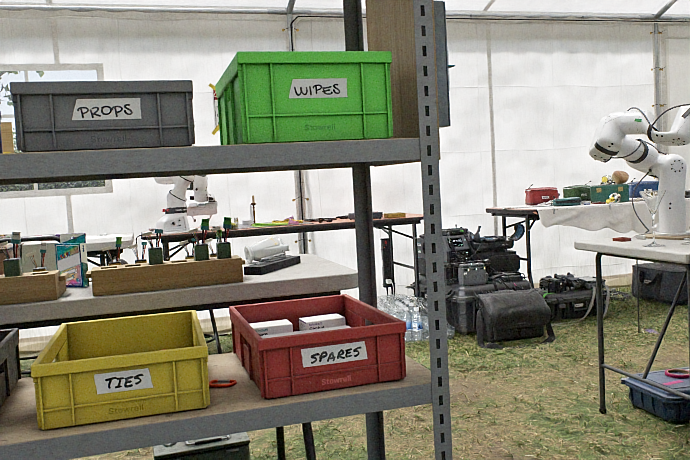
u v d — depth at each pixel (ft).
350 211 15.935
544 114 17.228
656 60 18.068
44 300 5.418
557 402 9.561
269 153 4.068
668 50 18.185
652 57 18.053
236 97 4.415
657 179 18.291
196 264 5.748
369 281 5.866
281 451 7.836
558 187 17.458
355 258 16.027
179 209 13.368
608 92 17.745
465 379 10.876
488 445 8.169
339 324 5.410
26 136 3.793
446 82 4.690
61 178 5.131
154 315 5.249
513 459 7.744
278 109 4.187
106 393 3.990
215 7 14.968
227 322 15.258
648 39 17.997
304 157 4.129
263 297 5.860
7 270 5.400
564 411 9.190
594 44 17.539
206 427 4.045
